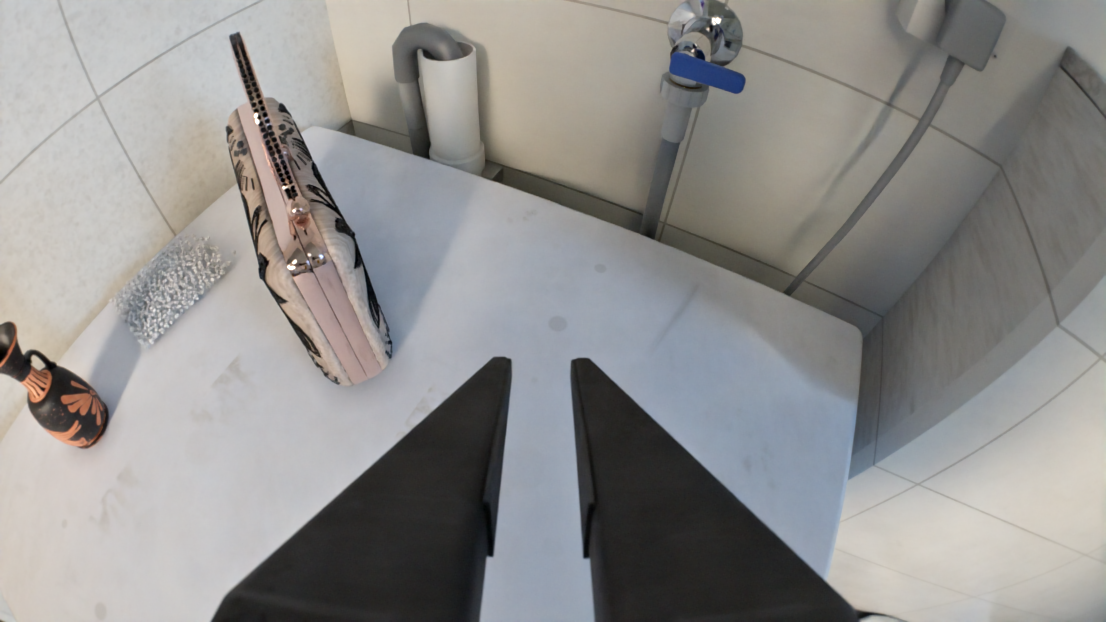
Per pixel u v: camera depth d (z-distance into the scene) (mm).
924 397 288
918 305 346
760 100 336
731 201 418
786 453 279
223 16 348
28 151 228
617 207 492
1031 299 193
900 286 381
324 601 51
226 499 246
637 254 378
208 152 407
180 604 203
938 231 323
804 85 308
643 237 391
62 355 296
